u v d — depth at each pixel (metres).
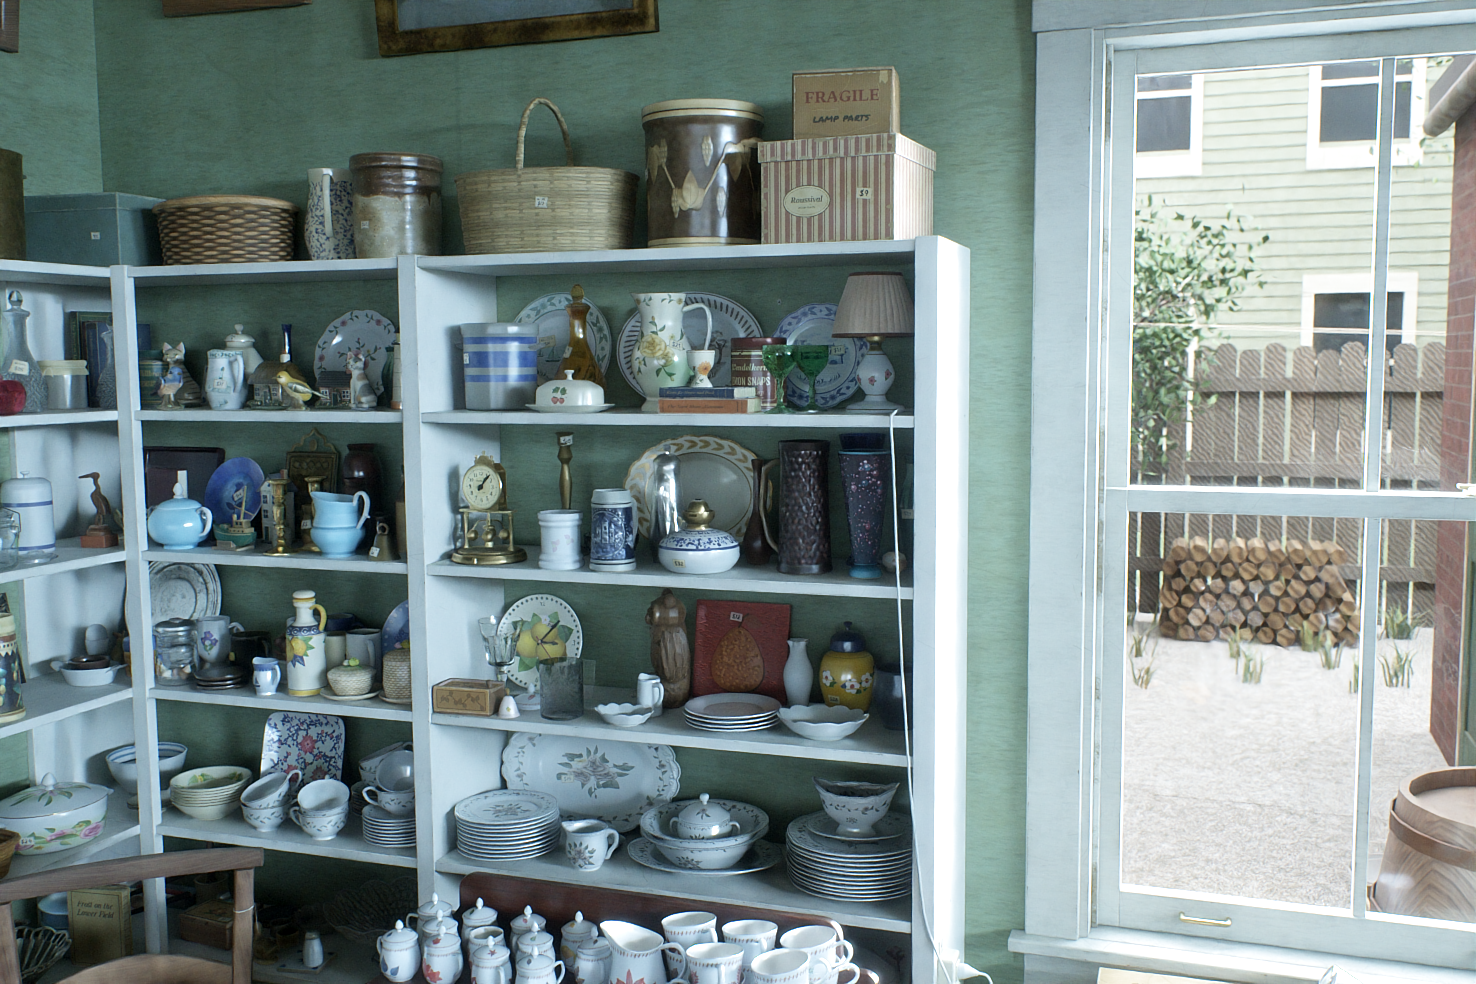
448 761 2.606
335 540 2.592
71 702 2.644
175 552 2.699
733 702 2.482
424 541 2.508
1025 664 2.461
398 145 2.775
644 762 2.706
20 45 2.811
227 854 2.363
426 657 2.529
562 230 2.409
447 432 2.574
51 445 2.887
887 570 2.384
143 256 2.775
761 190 2.276
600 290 2.661
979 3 2.377
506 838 2.527
